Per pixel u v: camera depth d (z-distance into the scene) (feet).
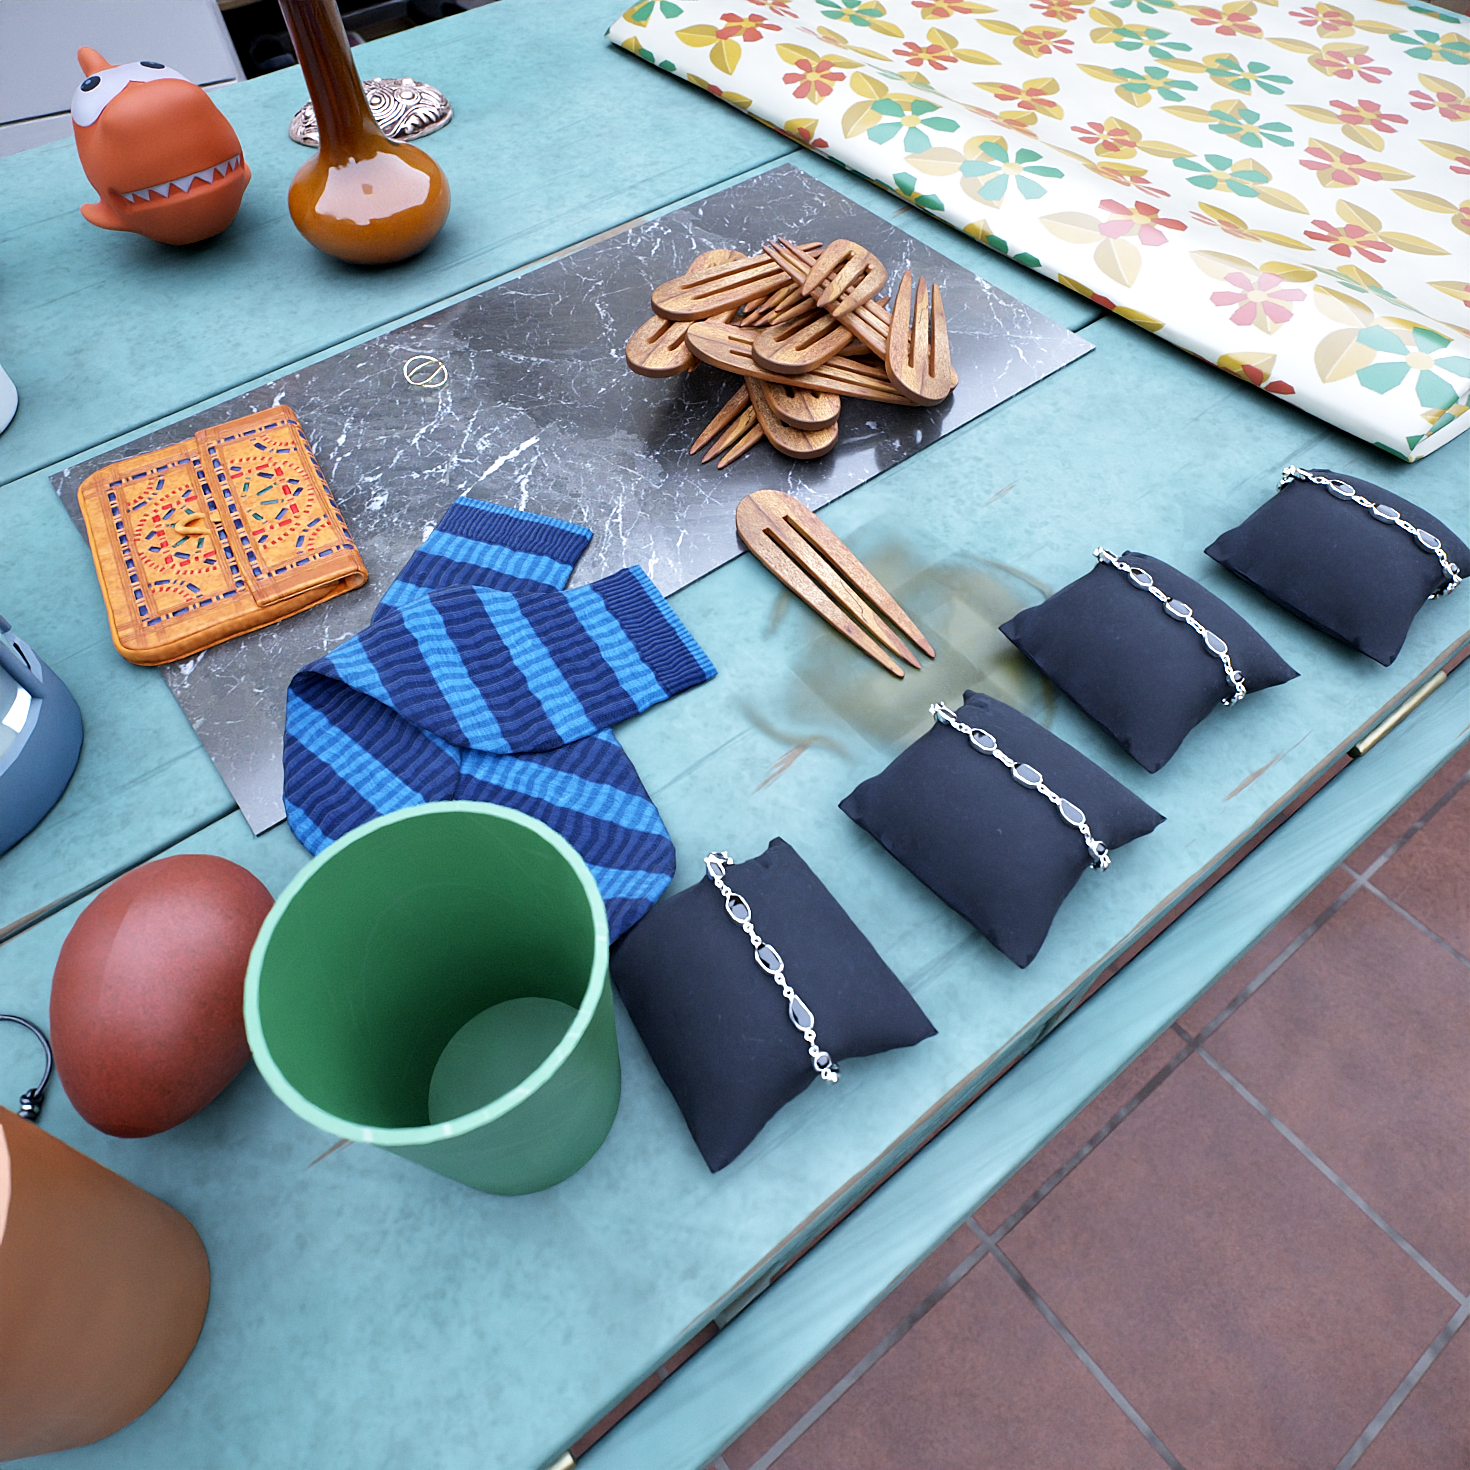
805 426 1.441
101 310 1.750
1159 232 1.676
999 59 2.193
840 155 1.935
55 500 1.476
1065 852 1.011
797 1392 2.875
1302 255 1.700
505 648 1.255
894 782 1.084
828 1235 0.979
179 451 1.478
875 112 1.925
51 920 1.096
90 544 1.378
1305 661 1.261
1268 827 3.868
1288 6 2.295
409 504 1.446
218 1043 0.893
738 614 1.324
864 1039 0.932
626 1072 0.991
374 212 1.675
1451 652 1.272
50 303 1.766
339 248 1.708
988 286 1.722
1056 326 1.654
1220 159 1.932
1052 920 1.024
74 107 1.642
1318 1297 2.981
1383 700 1.225
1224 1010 3.474
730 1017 0.914
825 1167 0.938
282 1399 0.844
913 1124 0.959
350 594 1.350
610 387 1.588
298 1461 0.820
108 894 0.910
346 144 1.651
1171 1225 3.097
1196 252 1.635
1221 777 1.168
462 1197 0.930
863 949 0.981
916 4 2.366
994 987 1.032
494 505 1.422
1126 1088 3.330
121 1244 0.747
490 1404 0.839
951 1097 0.977
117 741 1.229
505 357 1.637
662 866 1.073
